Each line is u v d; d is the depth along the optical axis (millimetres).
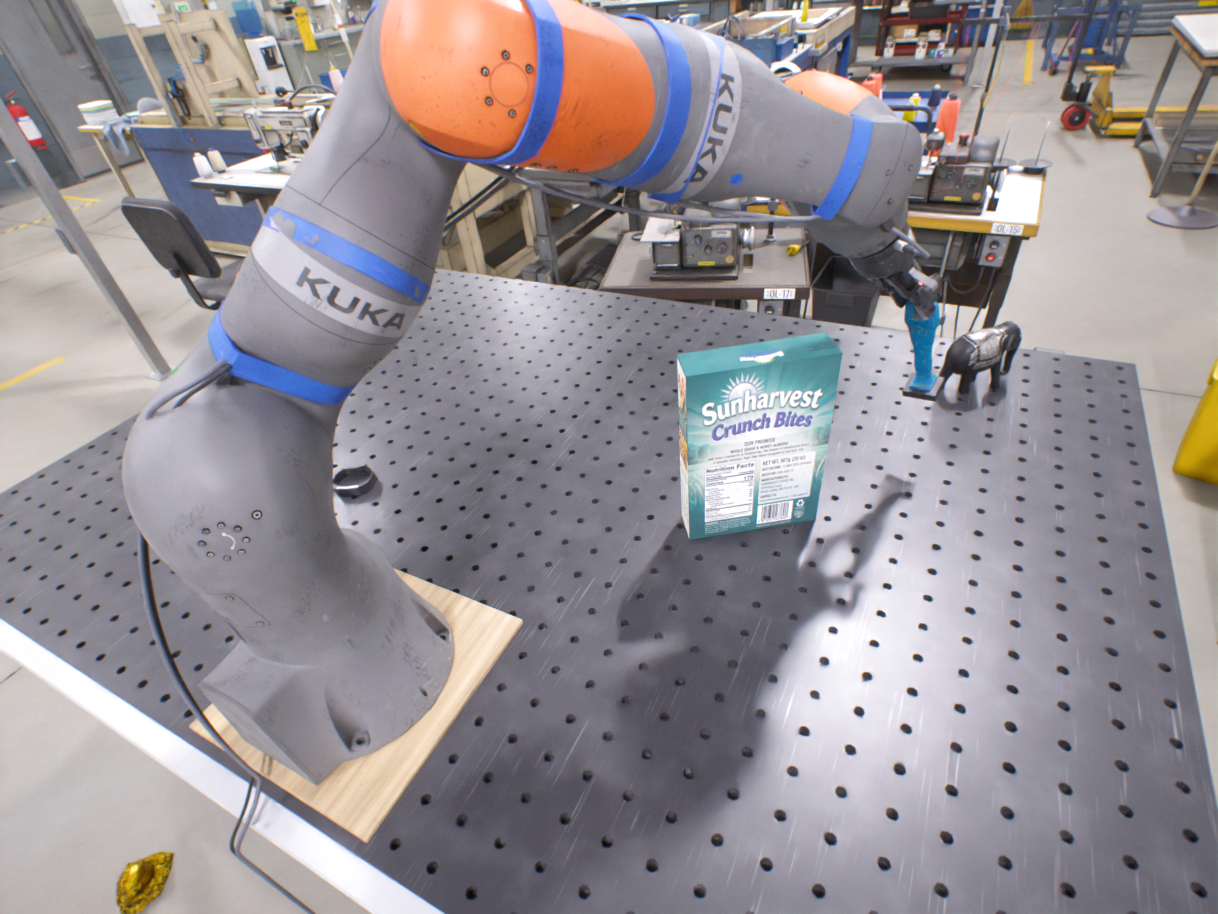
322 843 688
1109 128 4869
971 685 754
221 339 545
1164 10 7604
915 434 1116
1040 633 797
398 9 411
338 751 732
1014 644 789
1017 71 6991
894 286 808
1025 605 830
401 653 748
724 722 747
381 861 666
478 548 1002
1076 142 4921
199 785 751
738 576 911
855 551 937
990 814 647
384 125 498
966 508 971
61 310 4203
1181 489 2082
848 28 4827
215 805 1578
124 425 1388
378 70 458
